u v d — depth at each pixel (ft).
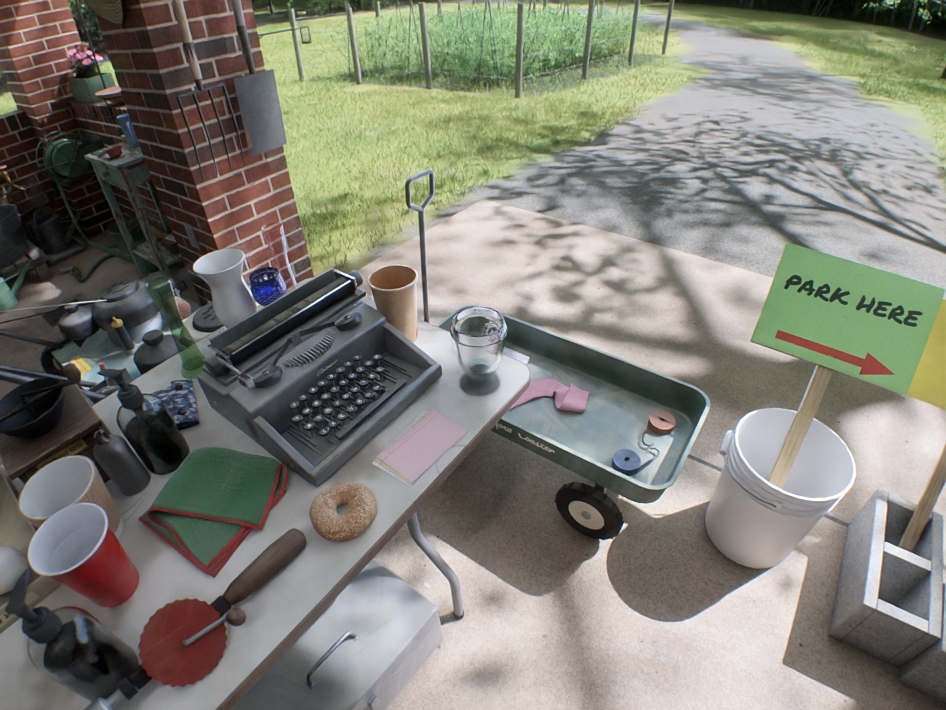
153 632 1.563
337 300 2.965
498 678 3.721
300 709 3.044
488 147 15.789
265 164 6.605
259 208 6.778
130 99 5.823
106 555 1.700
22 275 8.391
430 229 10.044
